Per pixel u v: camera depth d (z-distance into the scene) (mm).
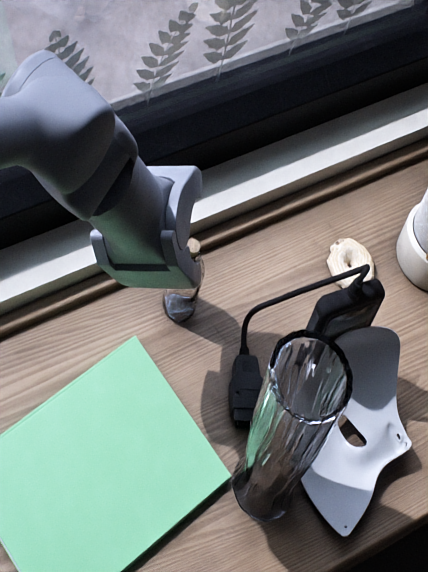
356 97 1370
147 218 969
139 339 1218
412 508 1189
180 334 1231
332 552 1147
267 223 1324
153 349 1216
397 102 1416
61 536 1088
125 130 878
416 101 1423
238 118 1285
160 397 1179
